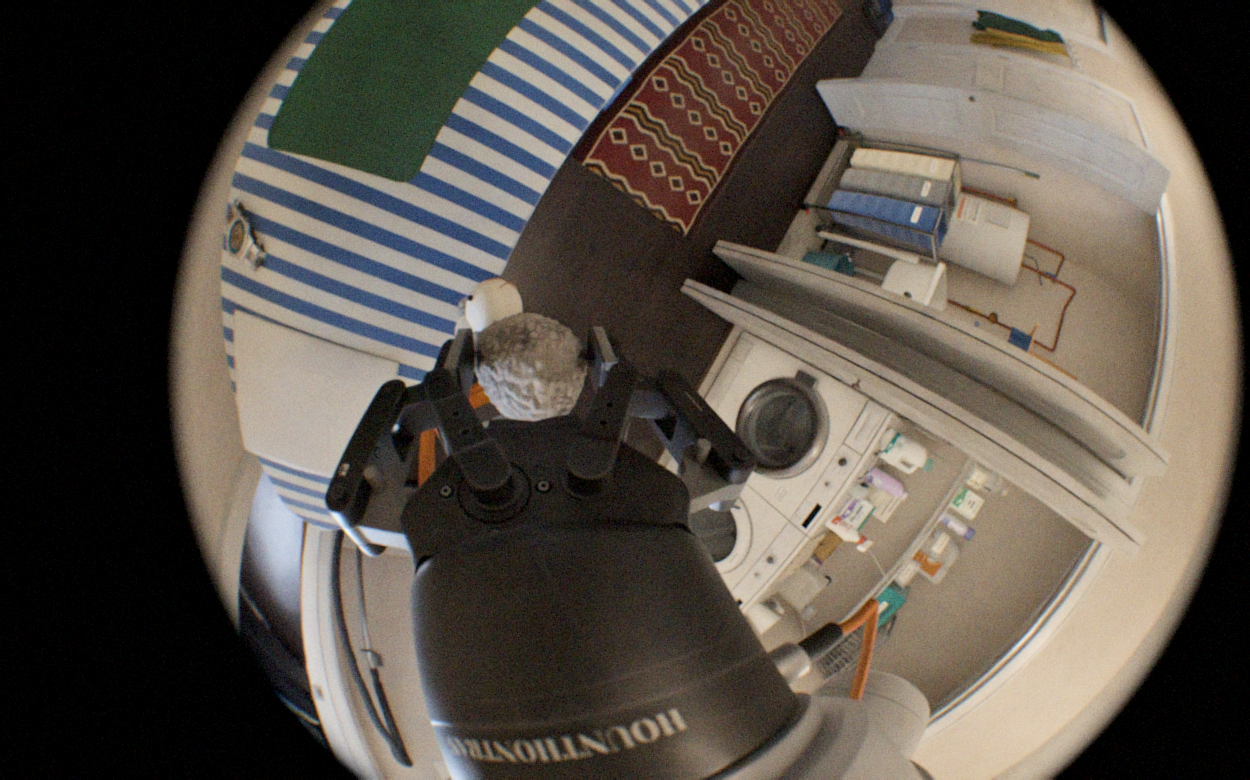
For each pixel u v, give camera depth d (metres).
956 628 1.198
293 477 0.149
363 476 0.052
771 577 1.397
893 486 1.416
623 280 1.317
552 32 0.173
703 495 0.098
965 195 1.383
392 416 0.073
